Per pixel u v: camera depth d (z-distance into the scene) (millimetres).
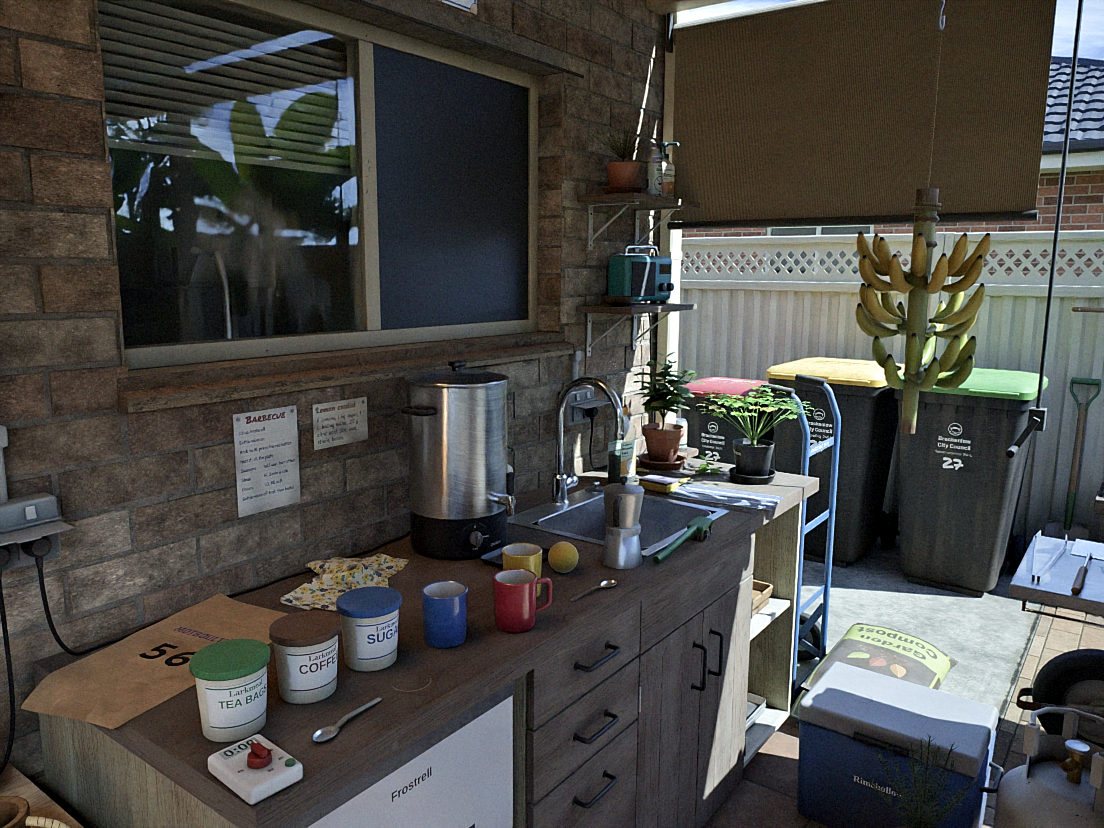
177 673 1305
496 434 1822
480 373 1838
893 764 2157
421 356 2010
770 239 5075
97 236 1376
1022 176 2173
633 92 2655
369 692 1254
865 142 2396
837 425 3026
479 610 1557
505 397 1850
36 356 1319
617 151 2619
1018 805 1956
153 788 1136
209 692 1103
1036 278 4283
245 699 1116
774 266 5111
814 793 2307
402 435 1987
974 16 2192
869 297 1978
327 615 1273
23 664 1351
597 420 2687
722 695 2191
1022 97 2150
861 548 4316
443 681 1289
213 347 1662
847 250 4836
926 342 2112
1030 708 2643
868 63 2364
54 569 1375
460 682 1286
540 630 1473
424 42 2032
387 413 1946
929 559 4016
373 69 1922
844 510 4224
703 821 2175
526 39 2211
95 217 1371
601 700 1675
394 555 1852
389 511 1979
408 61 2007
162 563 1526
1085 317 4181
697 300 5440
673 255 2848
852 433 4119
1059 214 2152
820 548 4343
